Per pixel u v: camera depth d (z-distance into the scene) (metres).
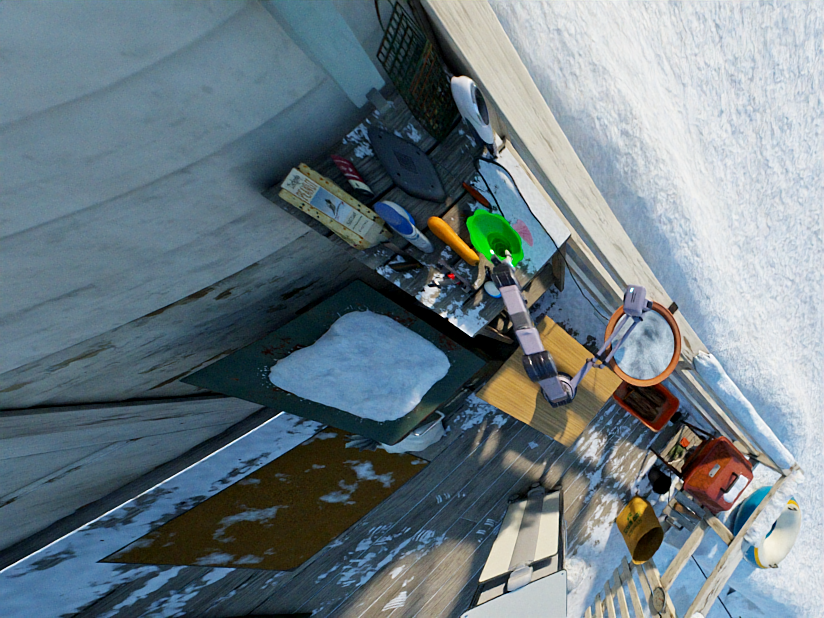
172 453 1.323
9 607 1.374
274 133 0.742
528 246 0.957
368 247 0.826
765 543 2.235
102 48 0.596
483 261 0.919
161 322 0.896
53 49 0.582
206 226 0.780
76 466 1.157
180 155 0.693
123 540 1.394
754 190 1.776
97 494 1.312
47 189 0.661
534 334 0.610
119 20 0.590
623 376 1.004
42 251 0.714
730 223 1.709
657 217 1.271
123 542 1.395
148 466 1.318
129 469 1.280
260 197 0.790
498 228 0.835
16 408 0.917
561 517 1.616
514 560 1.191
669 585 1.923
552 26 1.102
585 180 0.873
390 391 1.037
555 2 1.101
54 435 1.020
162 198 0.725
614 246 0.946
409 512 1.682
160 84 0.641
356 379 1.000
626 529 2.110
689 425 2.054
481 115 0.764
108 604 1.436
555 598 1.252
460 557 1.865
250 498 1.450
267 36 0.669
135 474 1.320
